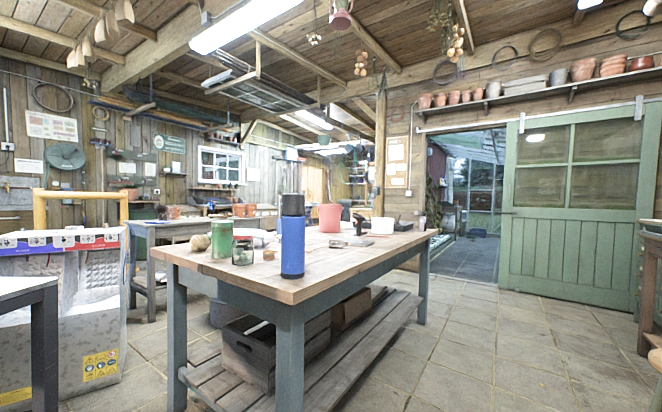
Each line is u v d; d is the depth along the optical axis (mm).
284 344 780
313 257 1092
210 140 5191
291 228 788
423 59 3445
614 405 1364
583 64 2502
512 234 2964
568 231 2696
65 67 3480
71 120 3571
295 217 789
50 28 2707
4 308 590
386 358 1687
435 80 3328
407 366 1610
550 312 2441
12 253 1254
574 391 1452
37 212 2738
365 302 1766
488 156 6239
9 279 678
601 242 2566
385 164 3879
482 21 2659
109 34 2148
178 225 2222
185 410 1255
